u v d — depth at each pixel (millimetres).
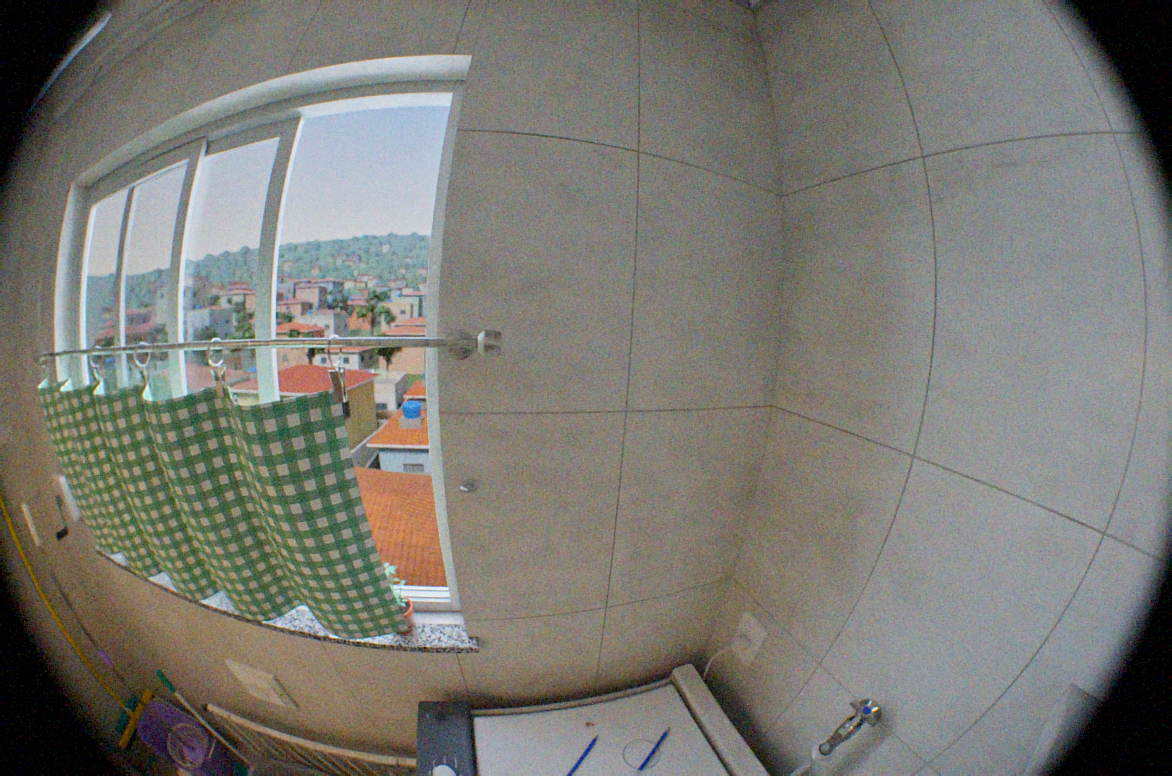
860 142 347
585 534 542
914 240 302
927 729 135
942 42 136
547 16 378
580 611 572
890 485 345
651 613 619
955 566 219
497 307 452
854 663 313
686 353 534
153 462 278
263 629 406
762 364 578
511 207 433
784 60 435
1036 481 139
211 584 352
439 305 431
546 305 468
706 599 655
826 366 476
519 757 384
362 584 413
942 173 233
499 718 473
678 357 531
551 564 537
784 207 537
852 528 396
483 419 471
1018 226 150
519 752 396
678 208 492
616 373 509
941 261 268
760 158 515
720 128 487
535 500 510
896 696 216
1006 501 173
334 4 265
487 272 440
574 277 471
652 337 514
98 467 196
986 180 175
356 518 402
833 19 286
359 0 279
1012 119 103
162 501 286
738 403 577
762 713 453
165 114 190
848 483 418
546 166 434
